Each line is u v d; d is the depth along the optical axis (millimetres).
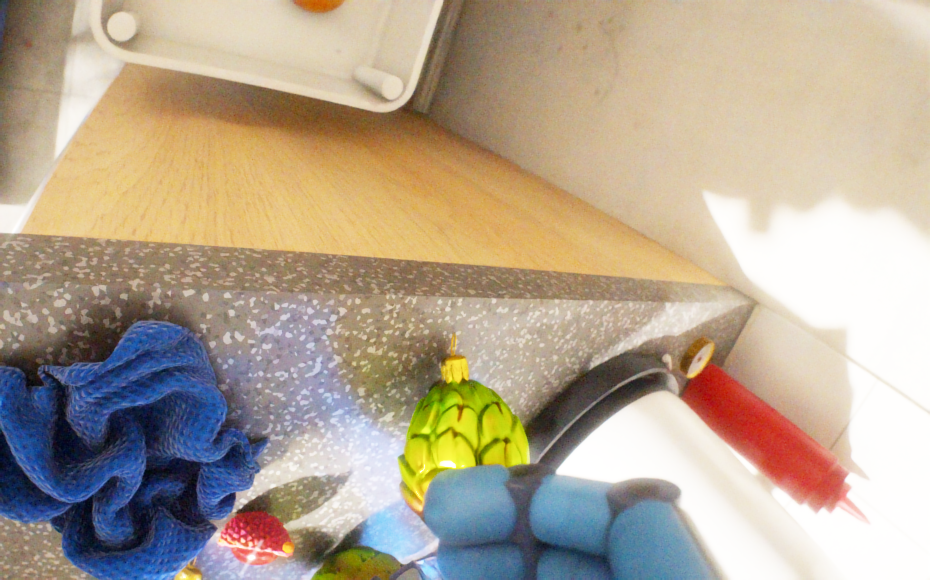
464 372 234
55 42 676
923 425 328
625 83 615
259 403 199
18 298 126
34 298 129
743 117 486
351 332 207
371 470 260
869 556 348
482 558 88
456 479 87
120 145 267
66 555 140
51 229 157
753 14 469
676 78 553
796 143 440
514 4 797
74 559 141
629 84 609
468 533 83
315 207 279
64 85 720
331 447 235
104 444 150
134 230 181
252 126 426
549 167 724
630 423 306
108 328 148
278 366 195
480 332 251
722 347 461
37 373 134
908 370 349
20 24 626
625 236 528
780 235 455
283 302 183
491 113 838
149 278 155
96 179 211
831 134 410
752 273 479
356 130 581
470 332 247
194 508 185
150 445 167
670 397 334
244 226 222
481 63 866
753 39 471
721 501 259
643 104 593
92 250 156
